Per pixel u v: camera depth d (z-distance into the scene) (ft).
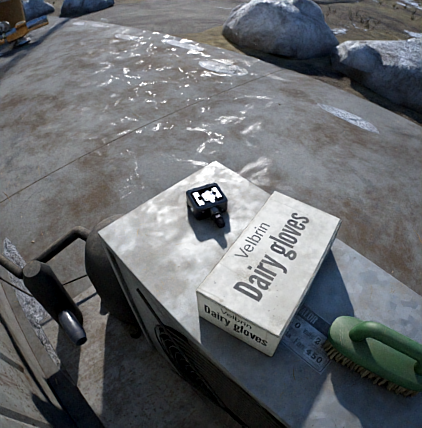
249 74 9.704
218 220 1.844
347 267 1.670
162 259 1.742
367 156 6.504
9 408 1.776
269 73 9.798
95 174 6.161
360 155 6.524
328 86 9.180
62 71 10.907
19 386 2.280
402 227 5.020
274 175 6.029
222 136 7.014
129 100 8.505
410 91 8.249
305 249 1.464
